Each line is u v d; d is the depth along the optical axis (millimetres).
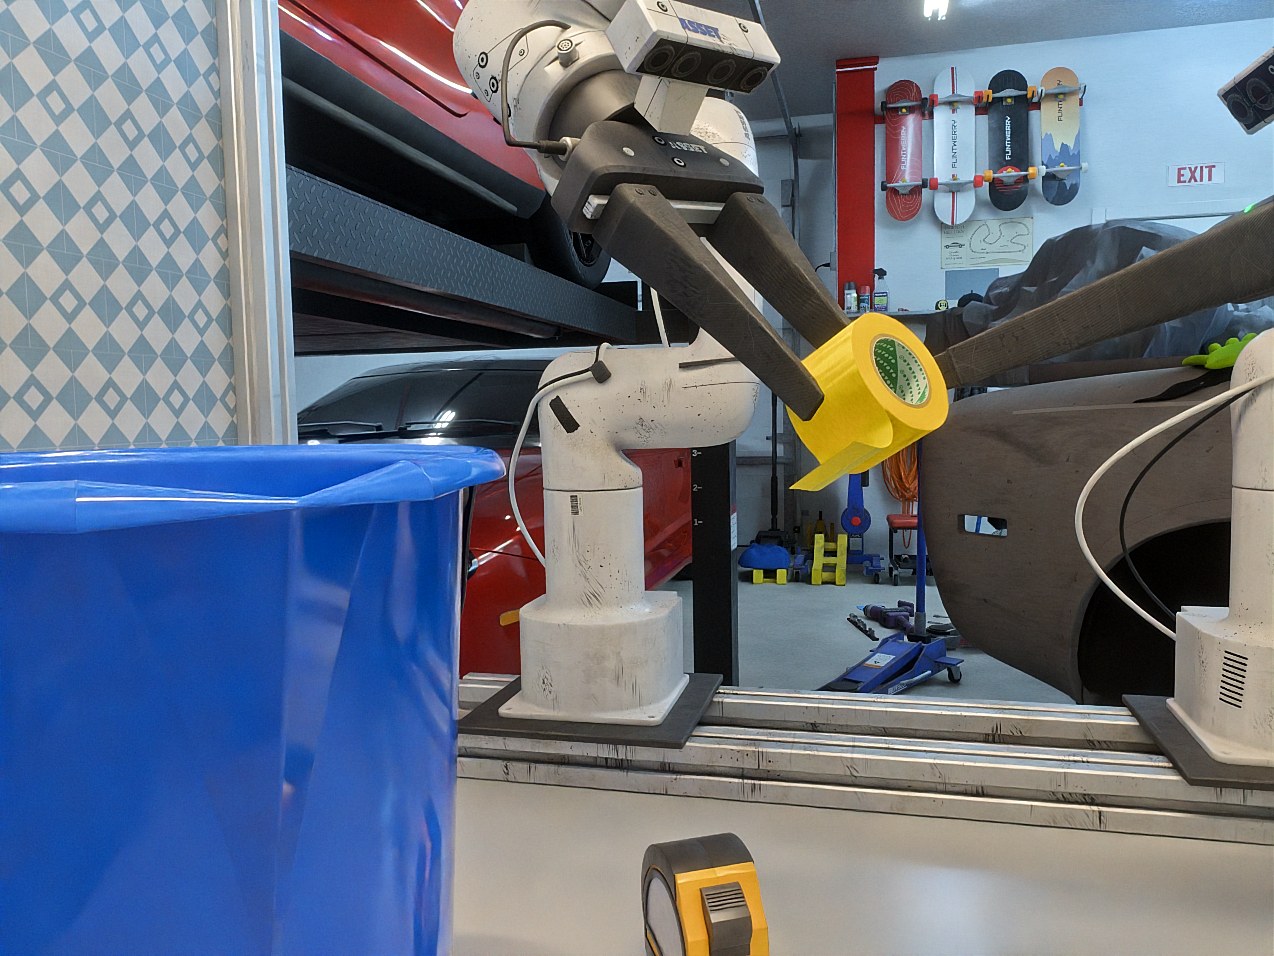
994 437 1932
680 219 441
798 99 6457
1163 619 2019
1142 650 1991
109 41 764
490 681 868
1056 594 1819
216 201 886
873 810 666
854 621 4520
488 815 676
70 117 727
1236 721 637
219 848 240
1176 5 5043
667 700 762
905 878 574
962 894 554
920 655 3464
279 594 228
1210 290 354
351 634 263
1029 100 5549
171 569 222
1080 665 1847
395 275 1595
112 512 203
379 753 277
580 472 738
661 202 442
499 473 316
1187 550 1953
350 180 1951
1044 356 374
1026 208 5597
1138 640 1979
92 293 747
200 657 228
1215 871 574
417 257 1673
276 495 442
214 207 883
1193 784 600
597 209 442
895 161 5654
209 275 876
